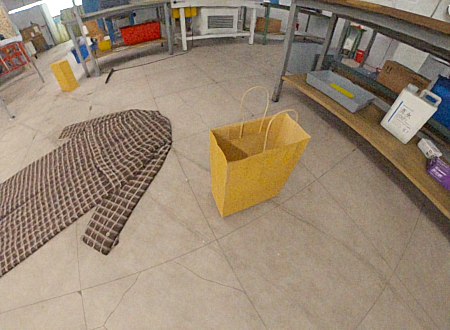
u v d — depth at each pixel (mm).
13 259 375
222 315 379
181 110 1091
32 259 405
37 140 895
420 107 482
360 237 518
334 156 829
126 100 1209
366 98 844
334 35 3058
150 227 573
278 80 1064
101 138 880
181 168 769
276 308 387
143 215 604
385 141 609
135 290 413
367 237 513
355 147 883
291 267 476
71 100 1287
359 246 494
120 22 4767
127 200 625
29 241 440
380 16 385
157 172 749
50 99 1359
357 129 673
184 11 1791
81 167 726
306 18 3481
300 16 3603
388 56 2199
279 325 349
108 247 487
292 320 355
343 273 436
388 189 663
